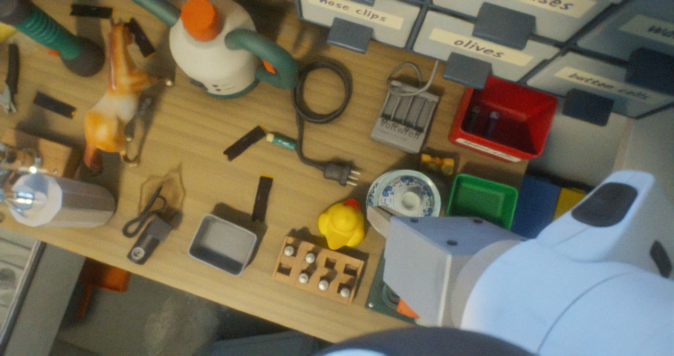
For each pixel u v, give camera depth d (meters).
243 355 1.364
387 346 0.090
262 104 0.698
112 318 1.539
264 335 1.393
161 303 1.539
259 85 0.702
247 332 1.519
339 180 0.662
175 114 0.701
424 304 0.250
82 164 0.697
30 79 0.716
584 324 0.152
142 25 0.720
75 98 0.710
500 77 0.410
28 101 0.712
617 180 0.207
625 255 0.181
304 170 0.684
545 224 1.059
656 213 0.194
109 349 1.528
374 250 0.667
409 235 0.270
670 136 0.482
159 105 0.704
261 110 0.697
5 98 0.704
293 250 0.618
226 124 0.696
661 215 0.196
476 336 0.100
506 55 0.365
